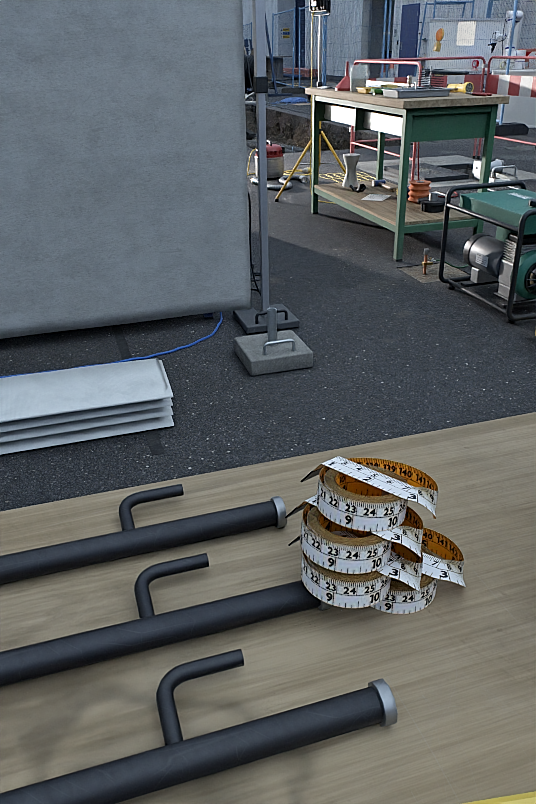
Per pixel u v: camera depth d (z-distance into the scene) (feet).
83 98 8.556
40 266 9.283
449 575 1.221
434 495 1.179
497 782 0.934
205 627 1.145
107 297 9.728
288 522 1.452
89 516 1.484
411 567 1.159
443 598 1.245
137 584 1.235
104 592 1.276
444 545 1.329
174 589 1.279
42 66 8.276
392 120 13.080
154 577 1.265
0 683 1.066
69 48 8.279
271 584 1.286
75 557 1.304
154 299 9.950
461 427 1.795
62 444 7.369
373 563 1.126
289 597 1.185
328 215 17.029
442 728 1.009
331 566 1.127
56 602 1.255
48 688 1.086
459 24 32.344
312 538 1.139
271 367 8.835
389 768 0.955
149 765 0.909
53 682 1.097
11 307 9.398
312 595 1.194
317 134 16.353
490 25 40.302
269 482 1.586
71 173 8.888
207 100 9.001
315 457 1.678
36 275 9.318
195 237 9.746
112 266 9.561
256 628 1.190
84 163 8.882
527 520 1.442
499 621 1.193
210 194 9.541
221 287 10.184
